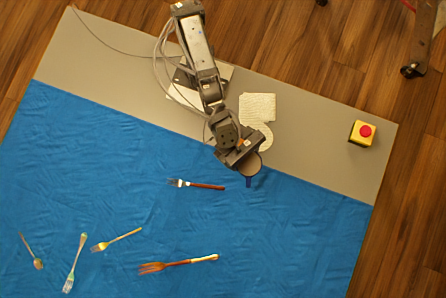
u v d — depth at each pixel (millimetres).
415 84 2460
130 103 1648
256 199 1583
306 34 2514
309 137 1623
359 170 1600
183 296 1525
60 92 1656
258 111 1627
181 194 1587
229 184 1593
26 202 1584
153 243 1557
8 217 1575
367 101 2443
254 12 2540
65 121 1636
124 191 1590
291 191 1587
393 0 2551
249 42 2507
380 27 2521
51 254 1551
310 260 1544
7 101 2453
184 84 1640
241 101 1627
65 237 1562
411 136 2407
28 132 1630
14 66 2489
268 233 1562
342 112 1639
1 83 2472
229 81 1662
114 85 1661
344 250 1550
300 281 1532
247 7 2545
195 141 1621
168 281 1534
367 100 2444
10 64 2492
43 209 1579
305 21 2529
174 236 1561
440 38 2508
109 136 1626
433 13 1991
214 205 1580
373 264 2288
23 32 2526
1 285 1533
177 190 1590
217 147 1343
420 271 2280
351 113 1638
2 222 1572
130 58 1680
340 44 2504
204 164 1606
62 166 1607
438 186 2358
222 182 1594
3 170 1605
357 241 1555
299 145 1618
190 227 1566
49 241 1559
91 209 1579
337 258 1545
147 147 1618
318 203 1579
